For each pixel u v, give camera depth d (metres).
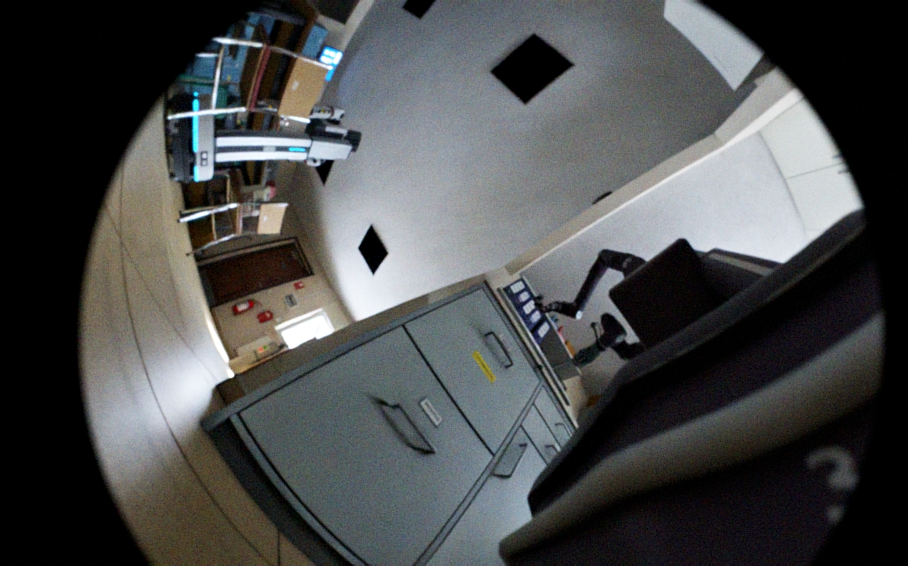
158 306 0.207
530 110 1.580
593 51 1.066
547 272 2.199
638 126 1.253
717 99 0.814
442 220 2.522
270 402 0.309
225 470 0.210
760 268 0.275
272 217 1.374
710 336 0.081
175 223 0.642
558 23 1.019
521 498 0.609
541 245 1.931
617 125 1.330
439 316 0.671
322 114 1.016
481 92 1.665
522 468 0.662
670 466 0.053
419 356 0.572
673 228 1.476
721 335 0.077
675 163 1.137
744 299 0.074
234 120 1.612
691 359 0.088
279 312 3.428
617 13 0.768
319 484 0.313
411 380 0.531
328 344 0.864
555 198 1.866
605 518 0.072
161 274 0.263
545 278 2.234
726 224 1.221
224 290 2.871
